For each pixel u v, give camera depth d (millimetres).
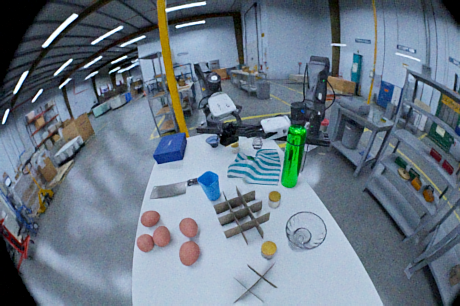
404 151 1960
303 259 328
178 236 406
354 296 195
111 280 679
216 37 10999
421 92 2481
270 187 559
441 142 1794
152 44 9505
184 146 815
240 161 632
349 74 6333
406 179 849
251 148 782
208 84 549
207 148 812
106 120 5974
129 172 2023
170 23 8633
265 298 253
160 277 287
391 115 3217
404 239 770
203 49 11469
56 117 6547
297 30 6988
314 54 8273
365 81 5446
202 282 292
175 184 589
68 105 8238
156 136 3015
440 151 1751
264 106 4003
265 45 7763
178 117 1575
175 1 5371
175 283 280
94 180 1874
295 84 7265
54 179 1720
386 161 1103
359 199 1350
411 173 851
